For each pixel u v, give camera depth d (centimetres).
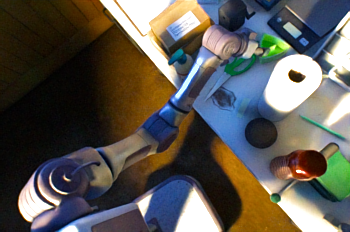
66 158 49.9
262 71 88.3
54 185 44.0
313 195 76.9
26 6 143.8
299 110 83.2
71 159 50.5
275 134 78.6
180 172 158.2
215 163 155.9
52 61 181.9
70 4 158.7
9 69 167.0
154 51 97.3
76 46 185.4
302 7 87.2
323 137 80.1
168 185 131.7
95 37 190.5
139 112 172.2
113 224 46.2
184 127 164.4
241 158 82.8
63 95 185.2
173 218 127.6
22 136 183.0
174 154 161.5
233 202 149.1
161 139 69.9
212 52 65.4
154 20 85.9
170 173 159.1
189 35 84.3
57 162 47.4
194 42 88.4
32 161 177.1
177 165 159.5
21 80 178.4
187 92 69.0
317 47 87.0
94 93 181.4
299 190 77.8
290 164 57.8
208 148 158.7
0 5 136.8
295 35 87.1
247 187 149.7
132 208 58.4
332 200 72.8
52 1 150.3
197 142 160.7
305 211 76.3
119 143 61.4
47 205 43.1
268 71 88.0
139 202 132.2
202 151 158.9
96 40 191.5
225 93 88.7
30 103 188.3
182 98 69.6
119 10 104.4
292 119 82.9
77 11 165.4
